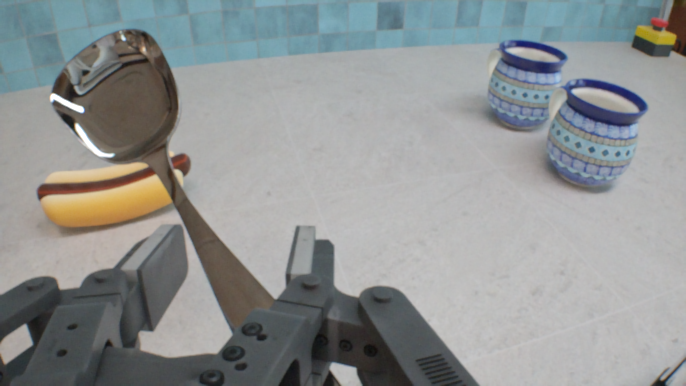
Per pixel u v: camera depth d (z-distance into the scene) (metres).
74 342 0.081
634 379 0.277
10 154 0.516
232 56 0.767
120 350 0.090
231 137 0.547
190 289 0.347
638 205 0.442
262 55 0.781
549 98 0.527
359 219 0.421
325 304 0.107
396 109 0.616
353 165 0.497
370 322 0.101
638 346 0.299
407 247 0.390
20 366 0.105
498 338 0.311
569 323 0.320
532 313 0.329
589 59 0.841
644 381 0.275
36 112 0.615
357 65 0.757
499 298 0.342
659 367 0.283
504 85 0.540
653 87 0.736
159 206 0.409
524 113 0.540
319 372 0.110
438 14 0.822
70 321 0.088
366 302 0.107
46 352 0.078
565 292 0.346
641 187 0.470
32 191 0.451
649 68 0.826
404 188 0.462
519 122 0.555
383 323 0.099
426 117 0.597
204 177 0.475
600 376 0.281
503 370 0.289
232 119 0.587
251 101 0.633
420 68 0.751
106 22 0.672
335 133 0.557
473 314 0.329
